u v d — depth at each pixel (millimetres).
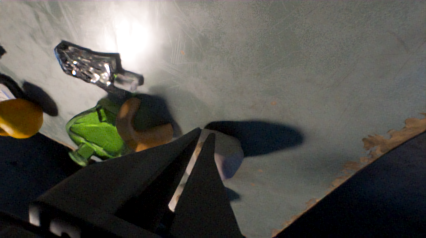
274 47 175
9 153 1669
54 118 462
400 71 158
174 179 111
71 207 60
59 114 437
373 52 155
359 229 1509
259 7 162
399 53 153
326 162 231
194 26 192
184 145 105
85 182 69
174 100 265
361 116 184
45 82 373
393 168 1101
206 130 260
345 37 155
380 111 177
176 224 65
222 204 77
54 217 61
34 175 1945
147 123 324
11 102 409
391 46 152
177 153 98
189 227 65
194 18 187
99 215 61
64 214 60
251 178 306
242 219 406
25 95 445
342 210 1446
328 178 245
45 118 483
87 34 254
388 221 1355
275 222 361
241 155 236
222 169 233
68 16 249
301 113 204
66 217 60
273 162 265
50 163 2044
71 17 248
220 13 175
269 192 311
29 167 1867
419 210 1225
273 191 305
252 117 232
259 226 395
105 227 58
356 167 220
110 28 233
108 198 66
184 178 394
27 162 1830
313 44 163
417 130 179
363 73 164
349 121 191
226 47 192
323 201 1464
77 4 233
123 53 249
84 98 354
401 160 1060
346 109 185
